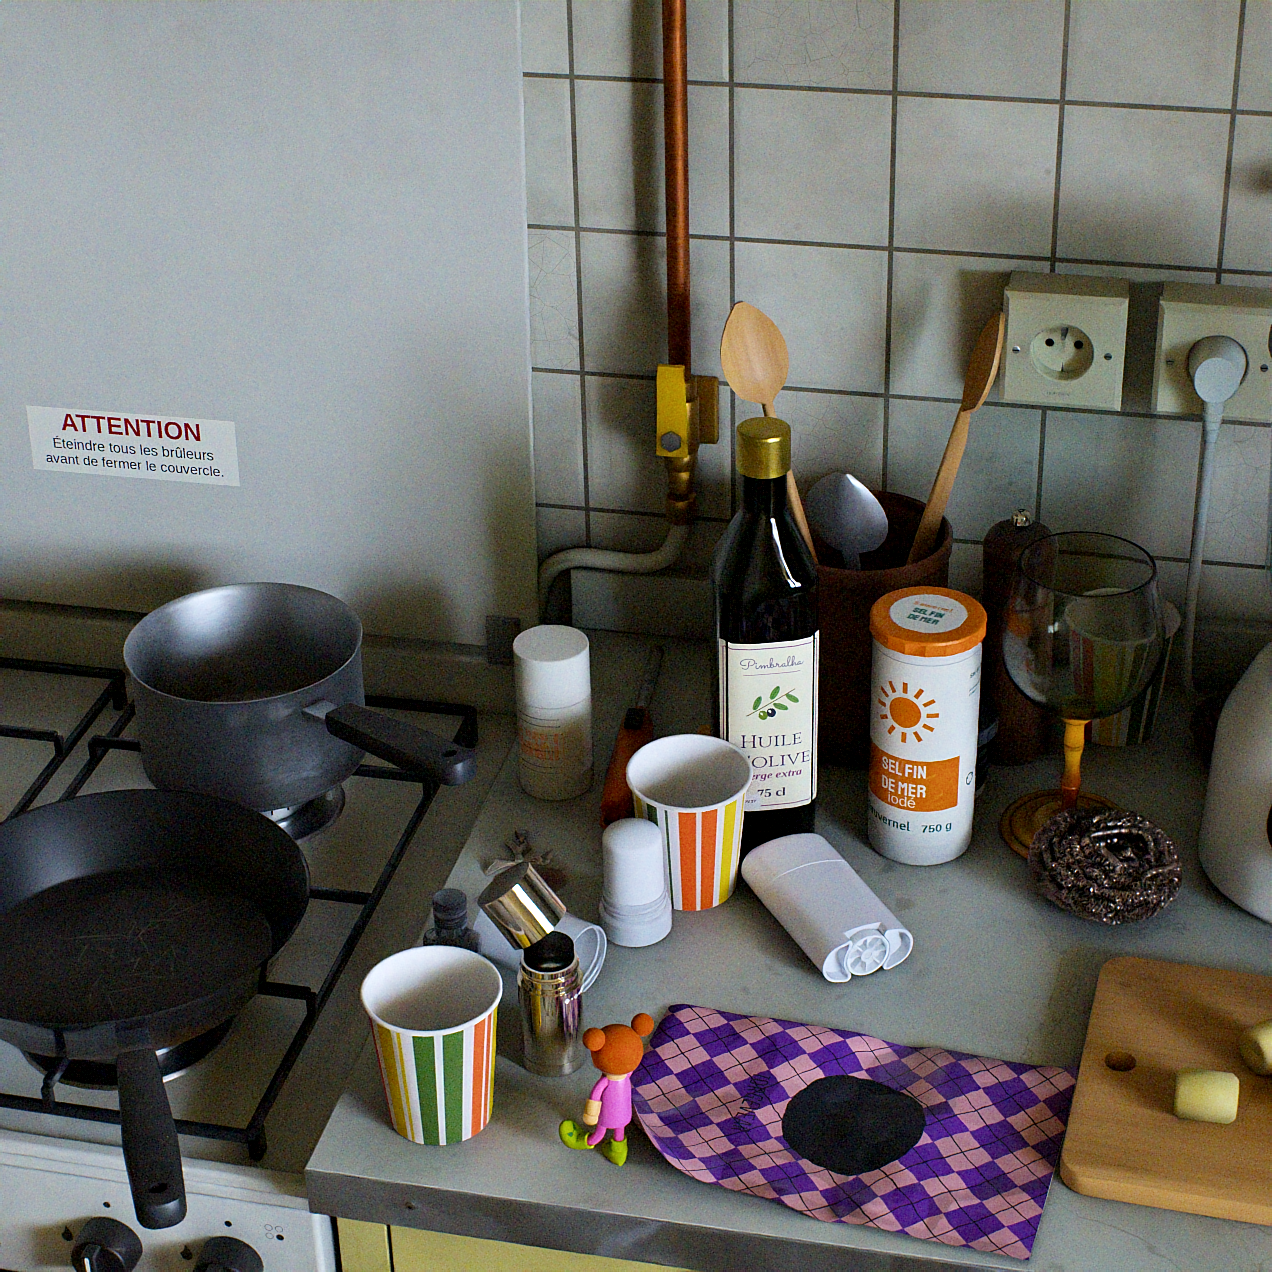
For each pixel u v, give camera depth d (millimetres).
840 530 1616
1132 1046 1459
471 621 1853
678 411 1759
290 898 1574
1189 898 1603
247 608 1799
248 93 1709
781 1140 1417
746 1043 1483
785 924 1564
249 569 1876
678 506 1815
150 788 1813
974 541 1819
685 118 1682
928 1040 1491
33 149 1763
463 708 1847
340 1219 1473
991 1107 1434
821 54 1669
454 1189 1392
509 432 1778
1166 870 1576
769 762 1610
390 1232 1470
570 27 1699
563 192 1759
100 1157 1470
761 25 1669
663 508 1864
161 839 1646
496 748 1847
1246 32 1599
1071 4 1616
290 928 1540
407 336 1763
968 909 1600
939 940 1573
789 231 1735
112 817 1646
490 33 1652
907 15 1643
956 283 1726
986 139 1672
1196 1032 1469
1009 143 1670
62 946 1577
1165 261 1685
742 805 1578
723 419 1817
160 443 1845
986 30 1636
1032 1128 1420
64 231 1787
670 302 1746
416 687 1891
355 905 1687
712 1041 1486
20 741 1871
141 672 1753
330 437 1812
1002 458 1783
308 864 1728
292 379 1798
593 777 1732
